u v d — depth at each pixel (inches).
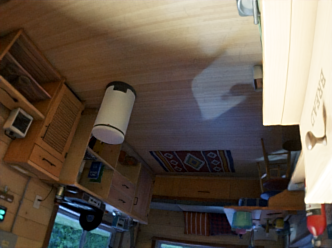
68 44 64.42
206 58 61.45
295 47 13.69
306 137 12.15
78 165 77.96
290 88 16.89
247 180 121.96
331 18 9.08
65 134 76.68
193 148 106.99
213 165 119.21
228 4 46.84
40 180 80.41
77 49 65.76
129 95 76.65
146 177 127.64
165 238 141.41
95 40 61.94
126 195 106.39
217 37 55.00
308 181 16.40
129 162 117.62
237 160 110.34
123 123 72.11
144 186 124.86
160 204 134.52
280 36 13.30
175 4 49.27
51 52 68.13
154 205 139.64
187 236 138.56
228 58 59.98
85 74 75.10
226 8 47.79
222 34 53.96
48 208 82.81
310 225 33.74
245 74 63.60
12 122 61.74
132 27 56.61
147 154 121.29
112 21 55.76
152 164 132.00
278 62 15.07
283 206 69.77
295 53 14.09
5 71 62.33
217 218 128.62
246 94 70.49
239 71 63.11
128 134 105.99
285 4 11.43
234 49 57.08
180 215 147.45
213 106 78.53
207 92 73.08
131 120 95.18
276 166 109.52
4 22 59.03
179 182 134.21
